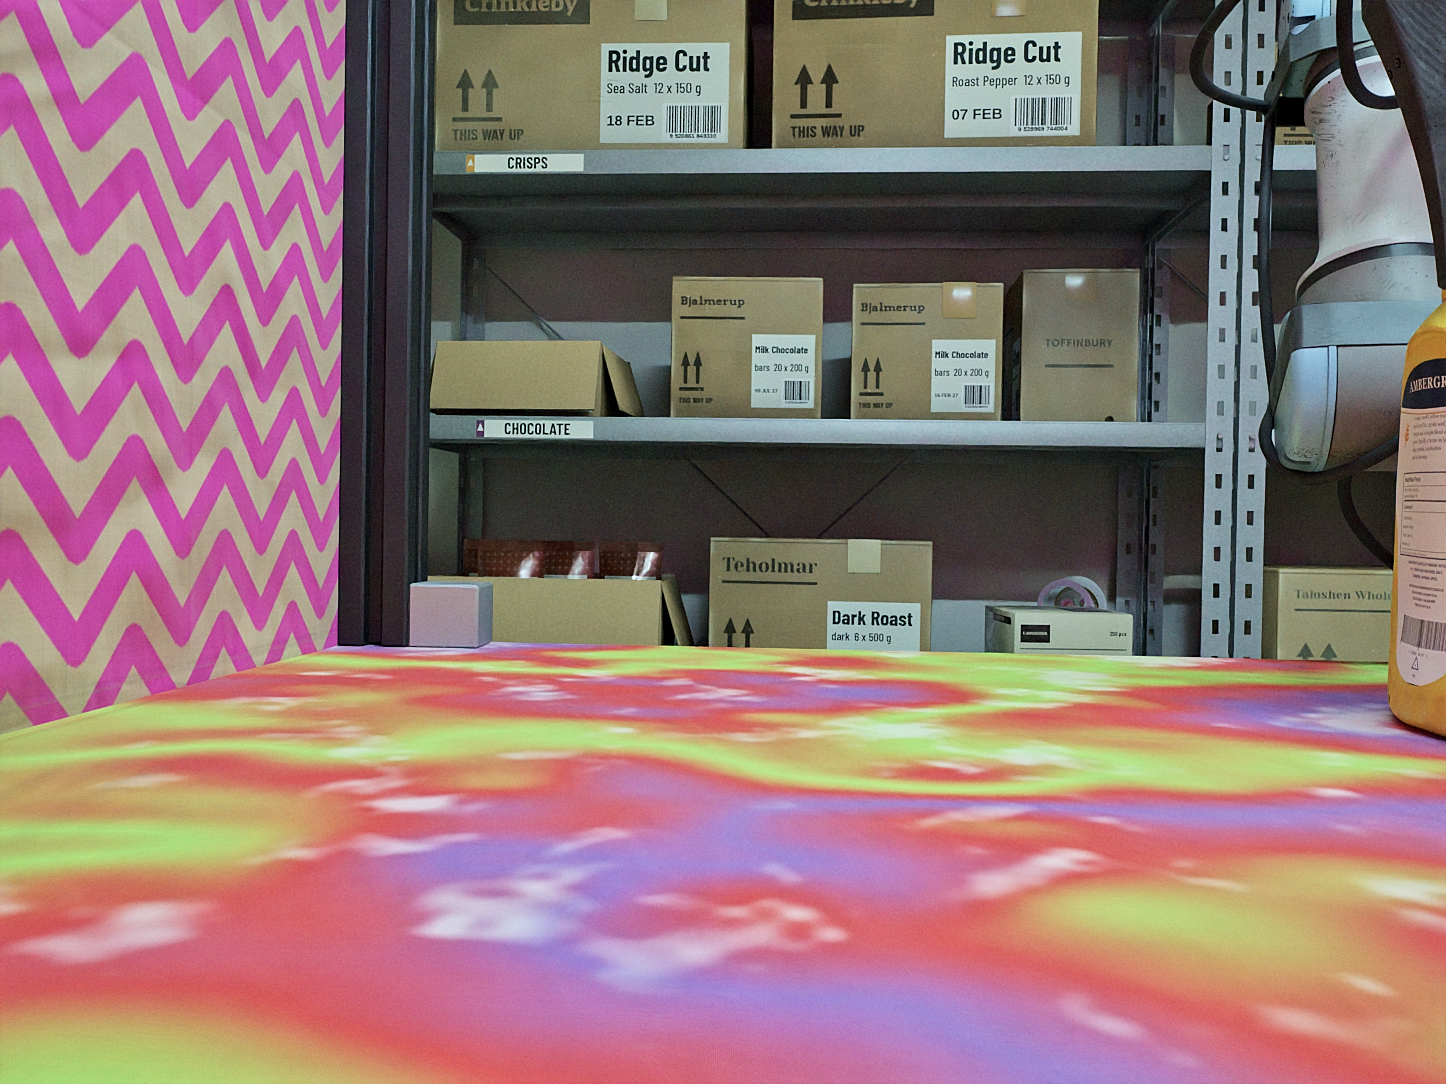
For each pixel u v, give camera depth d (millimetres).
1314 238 2004
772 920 208
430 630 653
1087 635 1656
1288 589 1639
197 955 187
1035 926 207
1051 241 2037
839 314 2092
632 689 500
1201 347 2045
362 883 225
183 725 395
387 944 193
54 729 383
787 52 1683
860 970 185
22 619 382
